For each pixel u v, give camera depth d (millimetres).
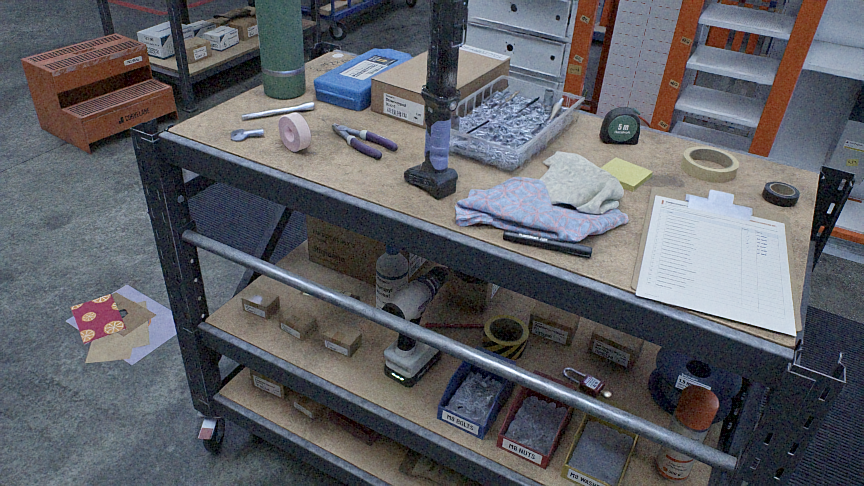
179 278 1487
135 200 2829
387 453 1607
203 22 3880
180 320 1577
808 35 2404
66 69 3055
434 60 1026
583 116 1446
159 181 1337
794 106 2842
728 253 1040
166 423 1894
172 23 3287
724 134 2953
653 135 1384
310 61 1640
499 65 1478
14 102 3553
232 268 2482
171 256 1458
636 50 3110
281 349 1528
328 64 1629
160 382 2017
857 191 2883
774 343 887
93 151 3158
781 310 932
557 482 1273
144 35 3578
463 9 970
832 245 2740
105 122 3140
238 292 1737
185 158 1289
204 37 3741
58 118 3159
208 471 1773
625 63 3165
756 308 933
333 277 1750
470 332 1602
